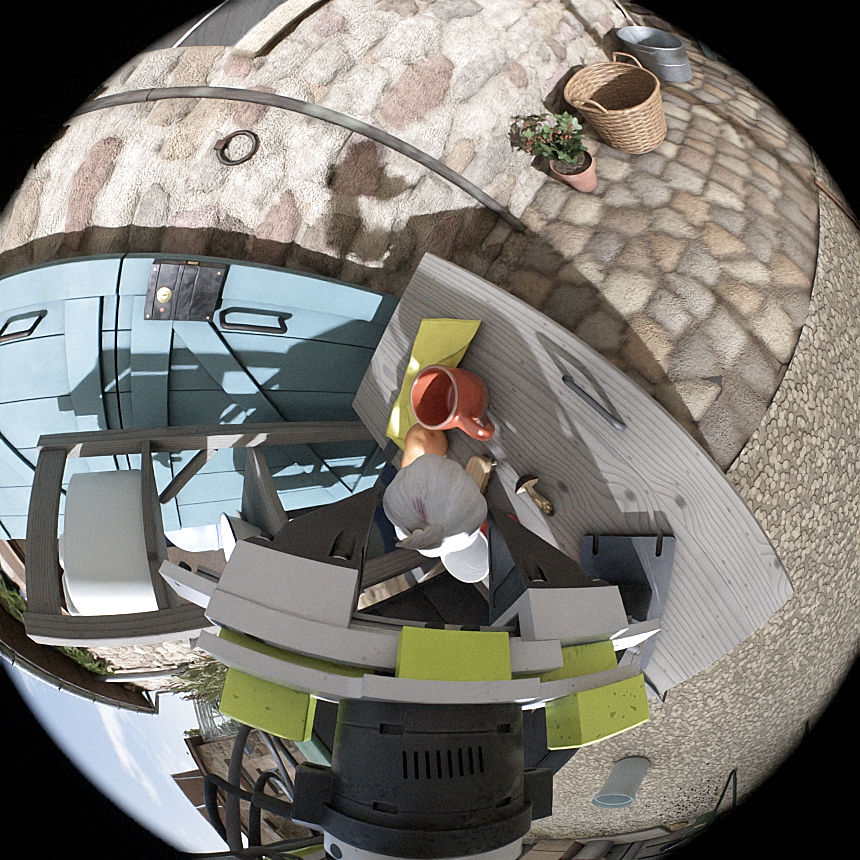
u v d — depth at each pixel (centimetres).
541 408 40.2
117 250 30.3
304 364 74.6
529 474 40.2
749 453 46.9
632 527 31.7
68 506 24.4
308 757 35.1
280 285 53.5
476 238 90.2
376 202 64.5
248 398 69.4
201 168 30.8
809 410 29.9
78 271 19.1
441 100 44.4
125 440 41.0
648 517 30.2
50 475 22.8
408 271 88.7
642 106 27.1
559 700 6.6
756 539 18.9
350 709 5.8
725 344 49.8
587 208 70.6
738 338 46.3
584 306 78.7
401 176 60.3
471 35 22.9
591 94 41.5
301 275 54.9
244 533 56.9
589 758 64.8
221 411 68.2
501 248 95.0
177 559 149.2
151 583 30.3
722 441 53.0
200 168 30.7
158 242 37.5
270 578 8.0
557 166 63.9
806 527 28.8
